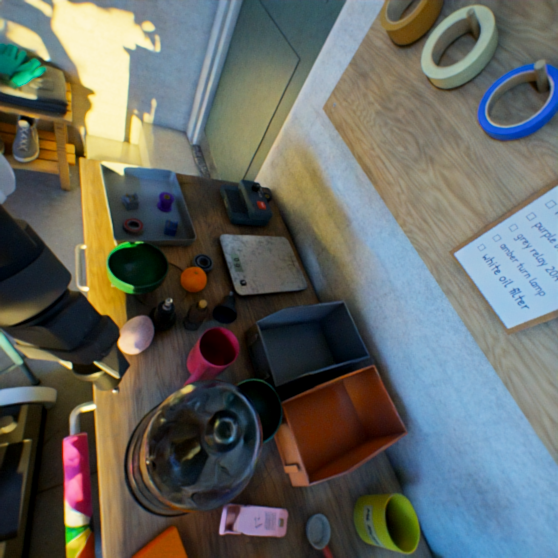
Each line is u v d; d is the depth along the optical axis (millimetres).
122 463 461
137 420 501
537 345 451
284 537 510
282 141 1019
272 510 506
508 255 460
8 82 1176
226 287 743
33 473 870
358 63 709
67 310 294
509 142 469
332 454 631
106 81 1521
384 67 650
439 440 605
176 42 1480
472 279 504
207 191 908
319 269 889
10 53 1230
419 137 591
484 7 458
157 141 1713
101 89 1544
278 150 1041
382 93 658
